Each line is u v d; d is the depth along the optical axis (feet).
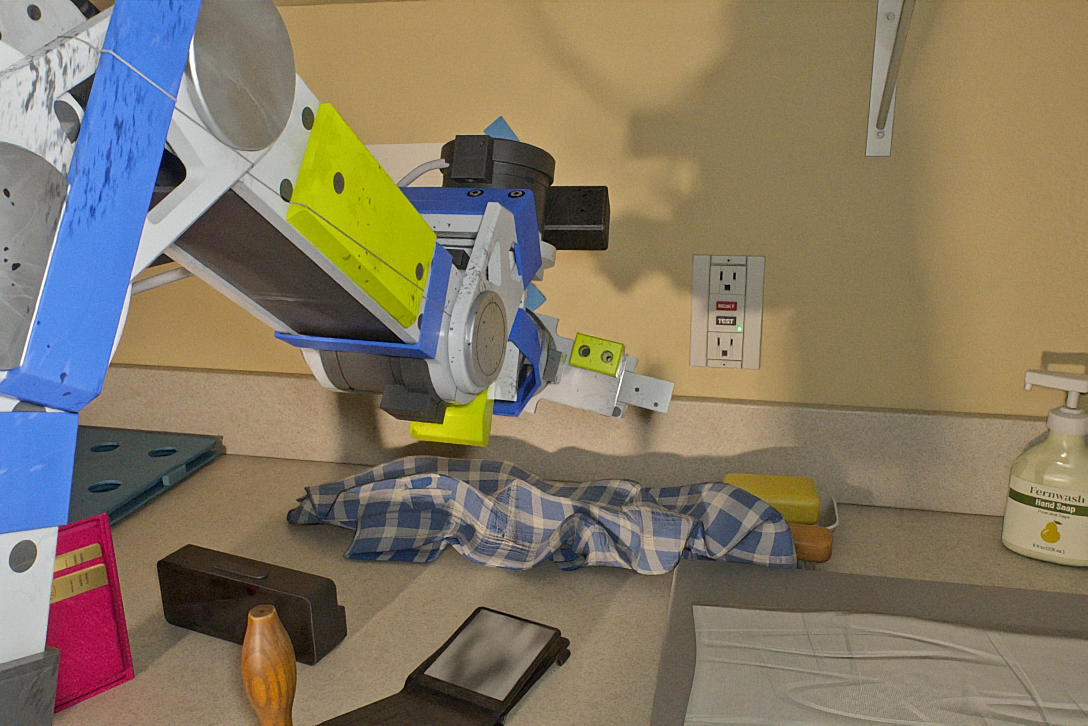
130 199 0.624
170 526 2.923
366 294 1.004
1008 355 2.810
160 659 2.225
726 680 2.037
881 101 2.603
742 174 2.842
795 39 2.701
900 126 2.701
